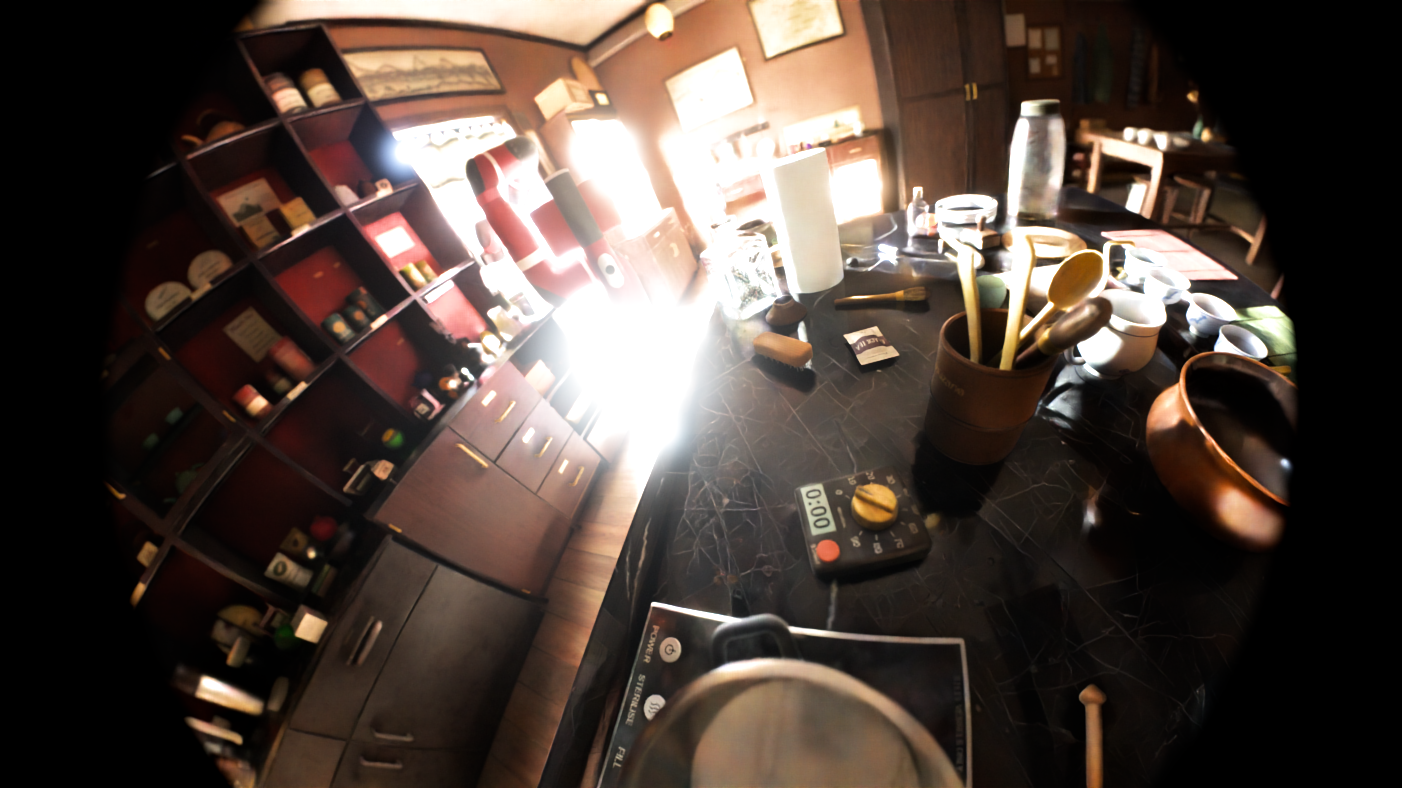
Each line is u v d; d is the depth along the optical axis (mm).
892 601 196
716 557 276
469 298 1447
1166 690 68
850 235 686
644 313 1004
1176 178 846
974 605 169
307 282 797
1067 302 154
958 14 1236
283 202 669
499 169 687
